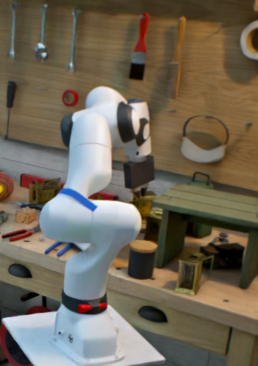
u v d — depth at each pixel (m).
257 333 2.118
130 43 2.704
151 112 2.742
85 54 2.823
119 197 2.962
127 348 2.020
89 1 2.744
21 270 2.607
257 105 2.511
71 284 1.954
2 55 3.042
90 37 2.788
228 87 2.548
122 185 2.937
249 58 2.477
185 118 2.674
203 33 2.539
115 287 2.351
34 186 2.897
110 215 1.870
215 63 2.548
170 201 2.320
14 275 2.619
